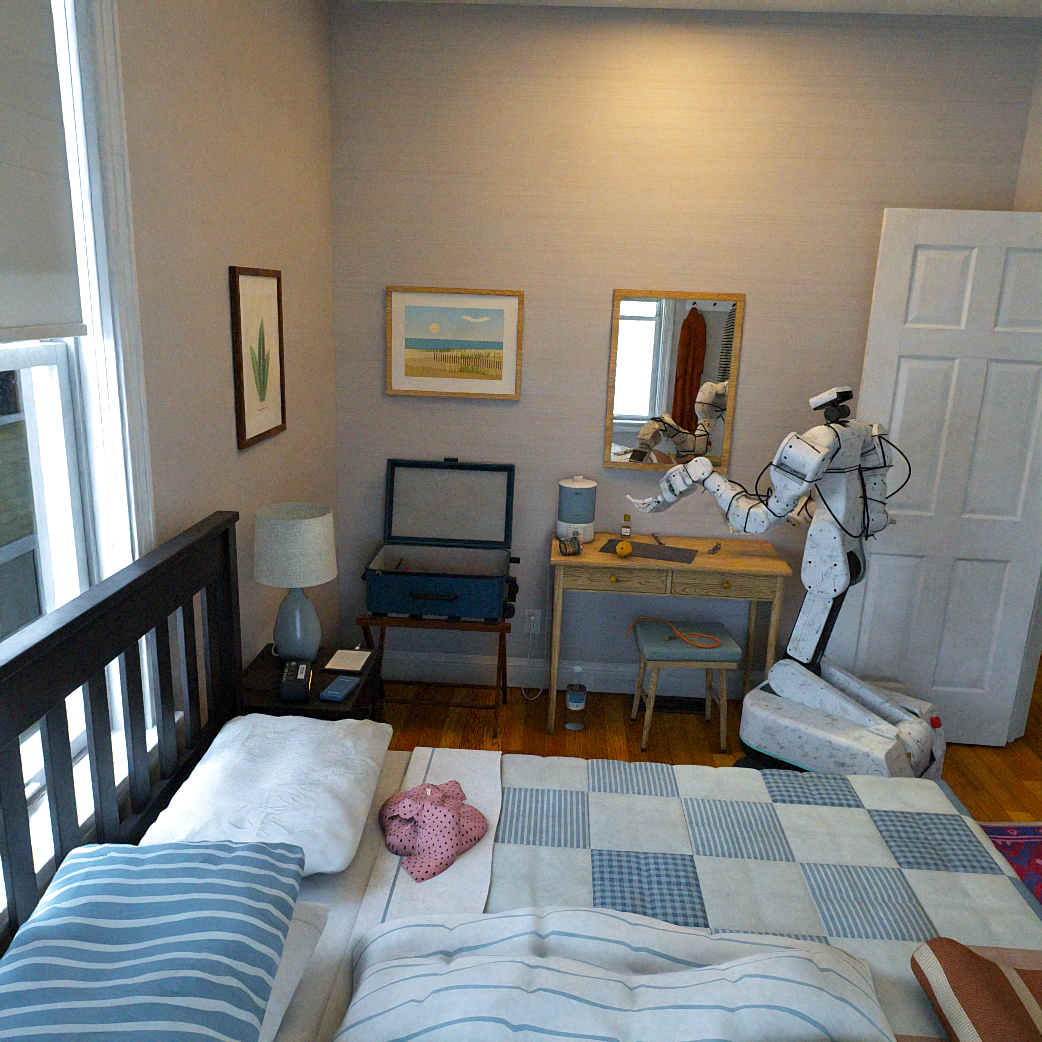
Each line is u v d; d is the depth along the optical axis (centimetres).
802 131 328.6
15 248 156.0
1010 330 312.7
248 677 259.5
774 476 275.7
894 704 297.7
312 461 334.3
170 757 198.3
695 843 194.4
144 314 195.1
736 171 333.4
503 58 327.5
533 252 344.8
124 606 172.2
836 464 281.3
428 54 328.5
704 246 340.9
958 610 340.5
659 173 335.0
